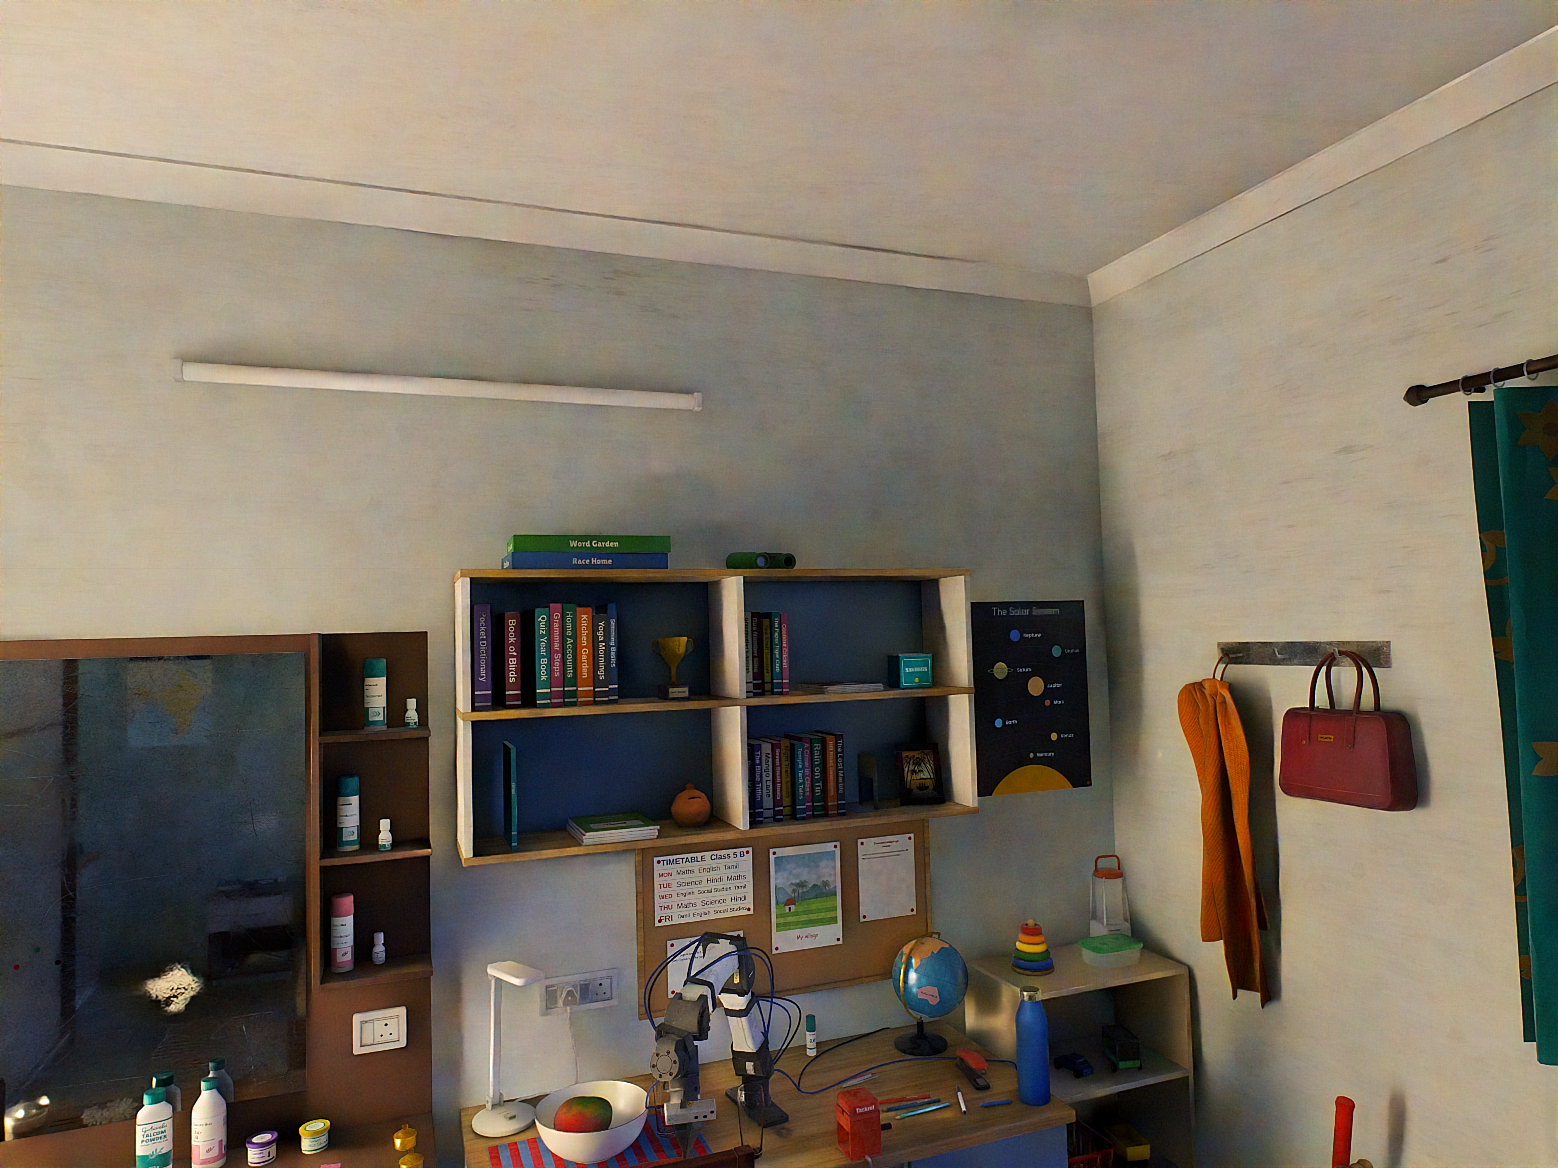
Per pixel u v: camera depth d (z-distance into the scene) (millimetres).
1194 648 2765
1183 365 2795
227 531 2253
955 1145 2158
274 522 2289
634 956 2529
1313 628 2409
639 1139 2187
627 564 2362
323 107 1998
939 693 2613
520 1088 2413
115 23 1715
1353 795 2178
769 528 2723
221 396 2264
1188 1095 2737
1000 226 2678
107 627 2161
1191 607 2774
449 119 2057
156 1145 2065
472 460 2453
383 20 1726
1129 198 2525
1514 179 1972
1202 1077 2750
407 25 1742
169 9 1681
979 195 2484
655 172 2315
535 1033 2433
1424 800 2153
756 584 2694
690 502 2647
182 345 2241
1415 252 2163
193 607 2221
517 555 2268
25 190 2151
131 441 2196
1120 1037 2738
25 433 2127
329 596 2321
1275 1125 2523
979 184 2423
